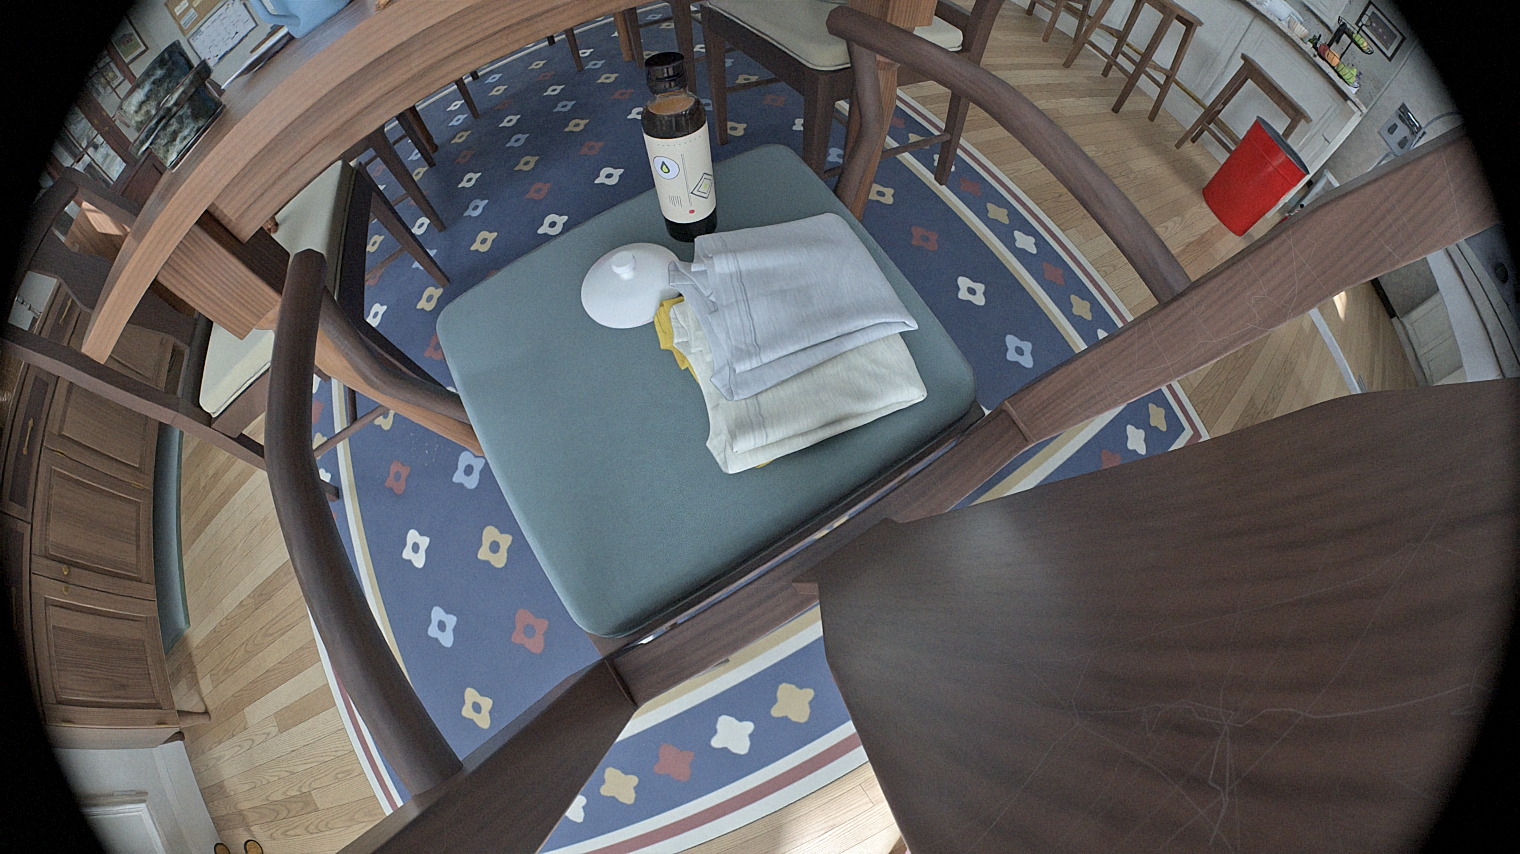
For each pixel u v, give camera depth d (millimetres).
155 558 669
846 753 673
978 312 929
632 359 368
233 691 612
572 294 389
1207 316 142
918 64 255
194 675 595
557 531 326
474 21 180
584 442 347
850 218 418
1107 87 1404
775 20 580
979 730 60
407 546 770
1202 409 874
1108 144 1211
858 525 300
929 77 260
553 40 1371
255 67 173
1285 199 1077
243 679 631
